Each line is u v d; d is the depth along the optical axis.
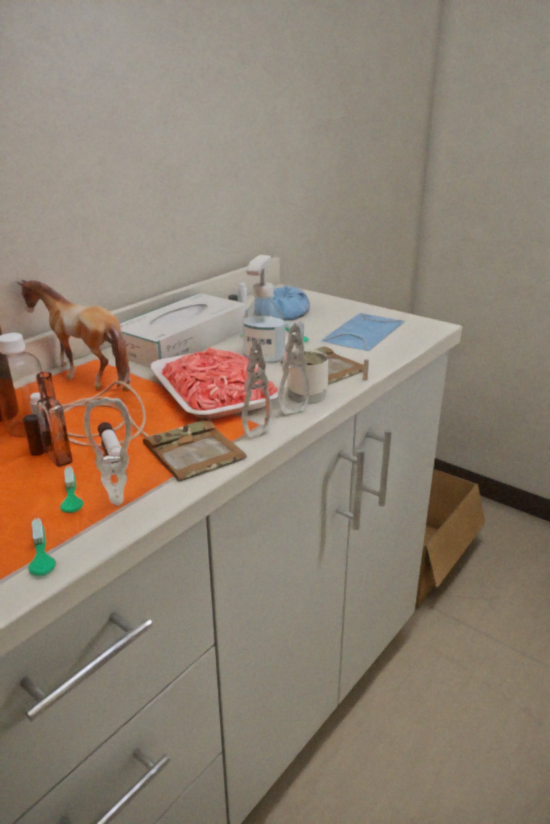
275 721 1.135
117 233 1.109
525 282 1.838
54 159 0.979
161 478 0.775
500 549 1.951
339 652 1.277
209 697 0.932
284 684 1.119
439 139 1.842
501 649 1.616
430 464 1.369
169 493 0.749
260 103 1.286
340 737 1.408
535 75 1.629
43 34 0.911
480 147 1.779
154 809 0.904
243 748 1.067
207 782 1.003
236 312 1.176
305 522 1.005
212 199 1.261
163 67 1.083
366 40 1.495
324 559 1.098
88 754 0.752
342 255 1.683
